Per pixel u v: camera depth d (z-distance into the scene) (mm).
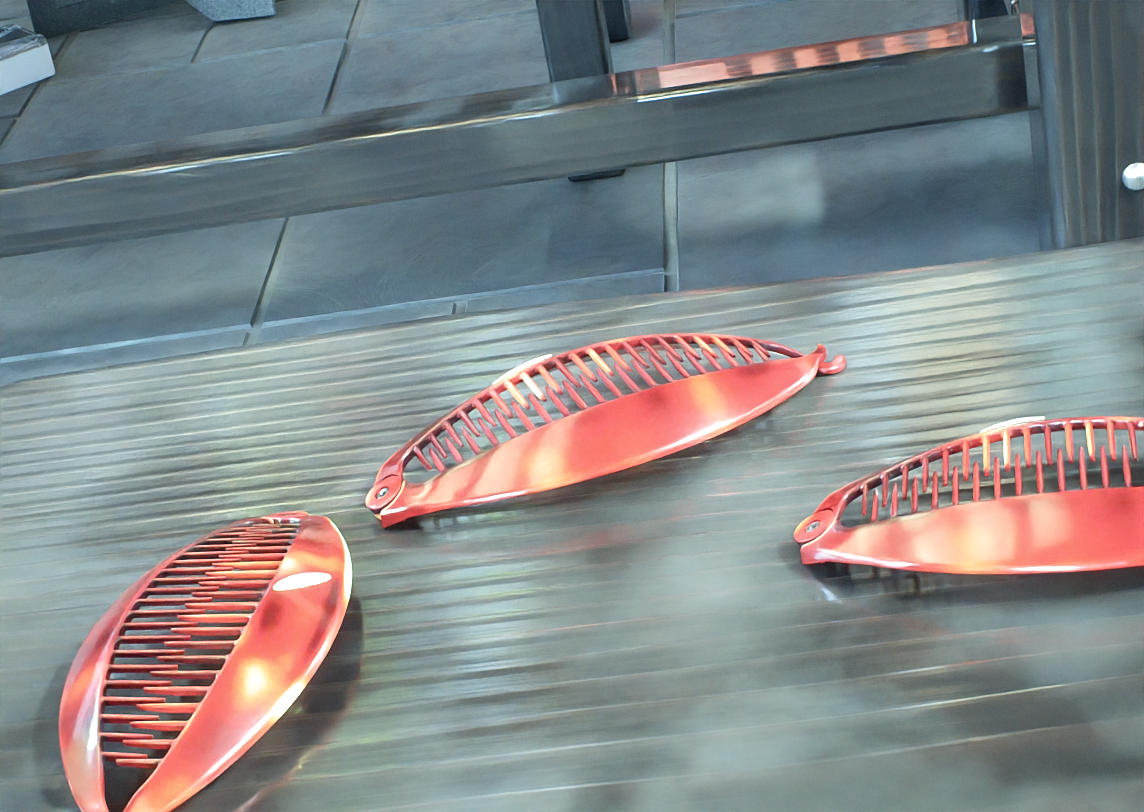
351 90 2149
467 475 538
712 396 547
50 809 471
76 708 481
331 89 2168
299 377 620
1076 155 1356
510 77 2111
